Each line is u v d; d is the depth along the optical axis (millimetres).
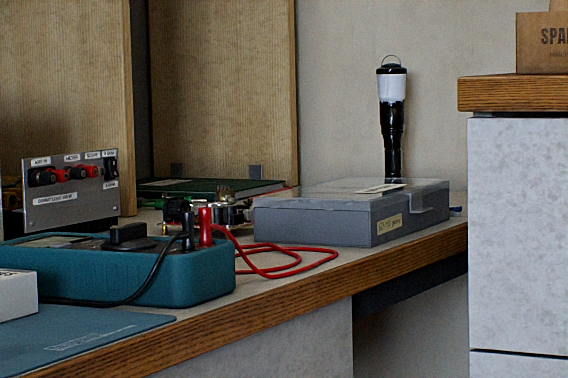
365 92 1804
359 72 1805
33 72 1573
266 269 1125
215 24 1852
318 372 1142
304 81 1847
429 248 1316
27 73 1577
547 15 1154
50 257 1018
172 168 1909
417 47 1761
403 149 1786
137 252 1009
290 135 1814
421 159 1776
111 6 1509
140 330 894
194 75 1877
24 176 1288
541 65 1161
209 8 1854
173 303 973
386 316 1825
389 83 1660
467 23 1725
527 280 1144
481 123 1148
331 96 1829
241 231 1388
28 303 952
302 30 1840
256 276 1108
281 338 1081
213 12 1851
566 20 1147
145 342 885
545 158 1125
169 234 1379
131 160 1531
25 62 1577
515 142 1136
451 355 1785
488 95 1134
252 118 1840
